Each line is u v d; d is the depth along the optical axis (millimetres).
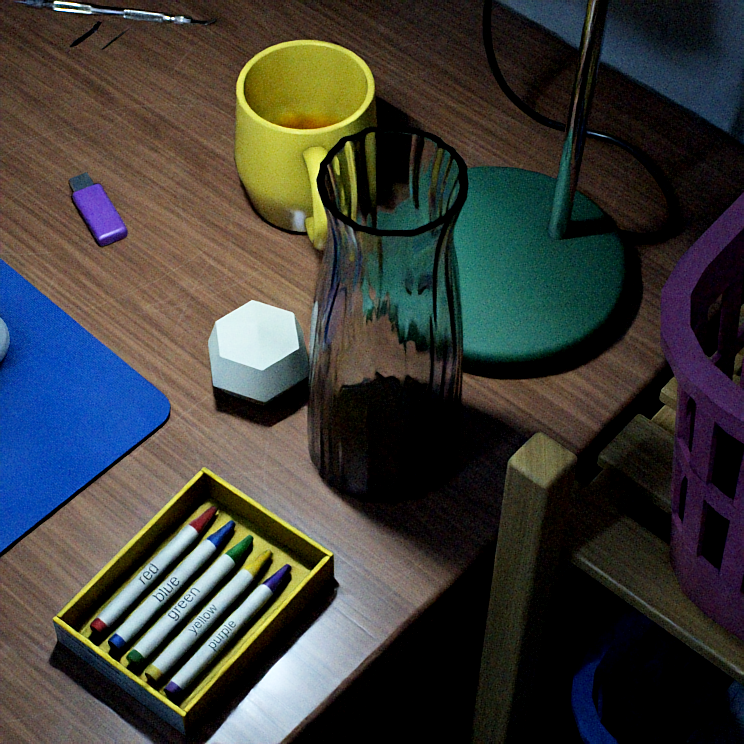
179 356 964
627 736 1107
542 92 1093
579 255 979
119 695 837
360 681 852
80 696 837
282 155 958
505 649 890
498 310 954
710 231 713
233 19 1134
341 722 915
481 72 1104
